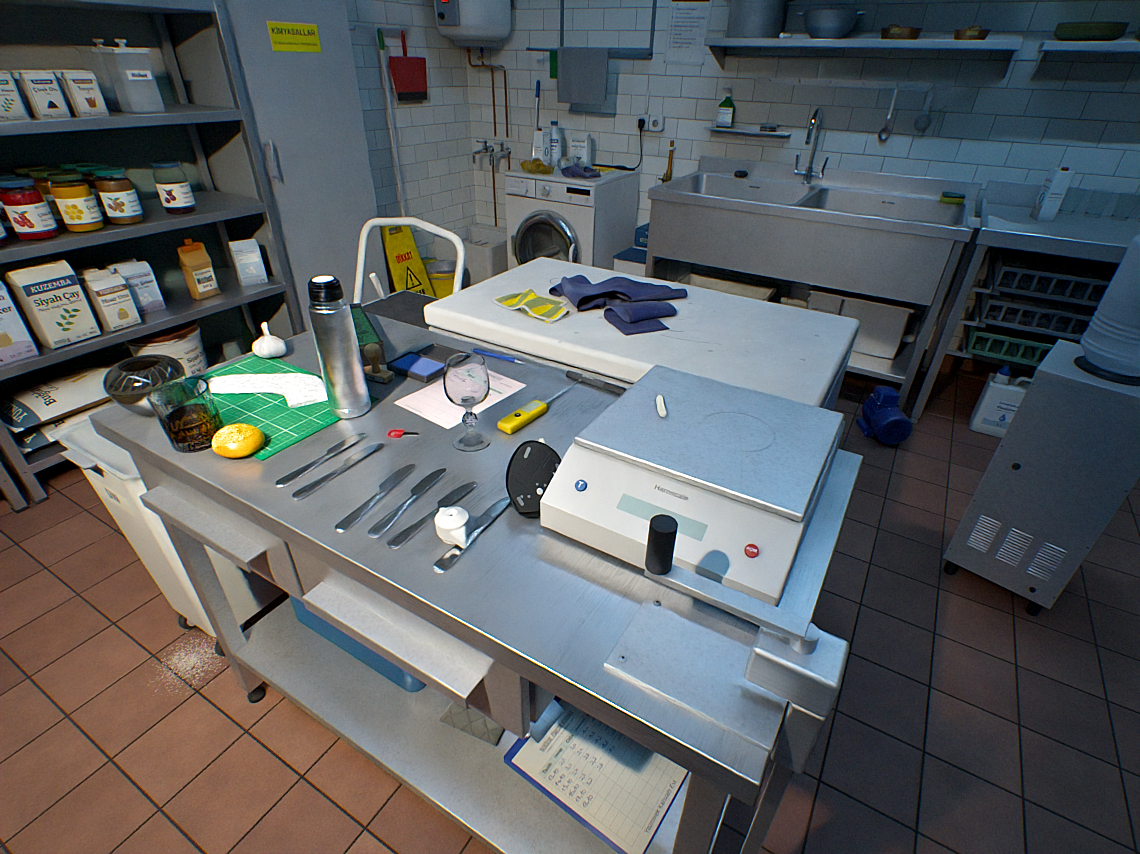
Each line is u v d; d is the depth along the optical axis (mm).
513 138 3891
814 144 2973
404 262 3372
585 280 1655
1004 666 1627
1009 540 1717
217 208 2393
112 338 2159
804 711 558
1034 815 1303
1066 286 2402
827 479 919
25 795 1290
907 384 2687
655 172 3510
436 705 1277
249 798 1295
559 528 786
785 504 691
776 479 732
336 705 1272
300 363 1219
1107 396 1434
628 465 774
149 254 2575
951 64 2615
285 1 2379
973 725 1478
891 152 2873
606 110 3492
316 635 1424
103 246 2422
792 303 3449
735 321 1474
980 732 1463
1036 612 1768
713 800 618
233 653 1373
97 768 1342
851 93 2848
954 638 1703
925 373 3182
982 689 1565
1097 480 1512
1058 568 1653
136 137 2410
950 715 1500
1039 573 1692
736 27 2744
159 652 1603
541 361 1402
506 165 4011
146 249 2559
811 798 1322
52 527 2009
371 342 1203
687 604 701
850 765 1387
